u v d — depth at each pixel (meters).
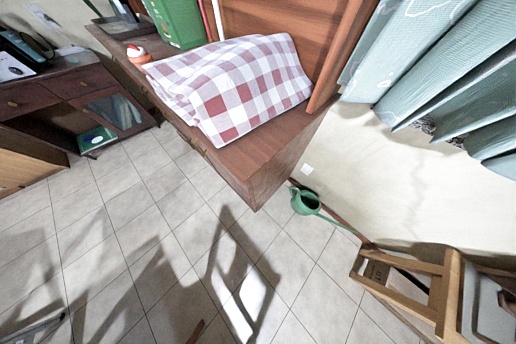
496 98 0.162
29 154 0.997
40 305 0.735
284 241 0.926
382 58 0.191
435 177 0.388
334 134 0.539
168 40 0.585
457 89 0.146
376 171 0.512
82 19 0.946
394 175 0.471
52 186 1.113
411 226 0.561
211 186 1.140
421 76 0.168
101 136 1.259
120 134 1.250
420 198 0.458
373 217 0.698
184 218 0.995
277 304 0.755
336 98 0.392
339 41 0.215
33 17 0.828
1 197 1.039
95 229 0.944
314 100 0.314
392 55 0.187
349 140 0.508
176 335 0.686
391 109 0.206
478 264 0.463
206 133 0.286
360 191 0.642
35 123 1.011
